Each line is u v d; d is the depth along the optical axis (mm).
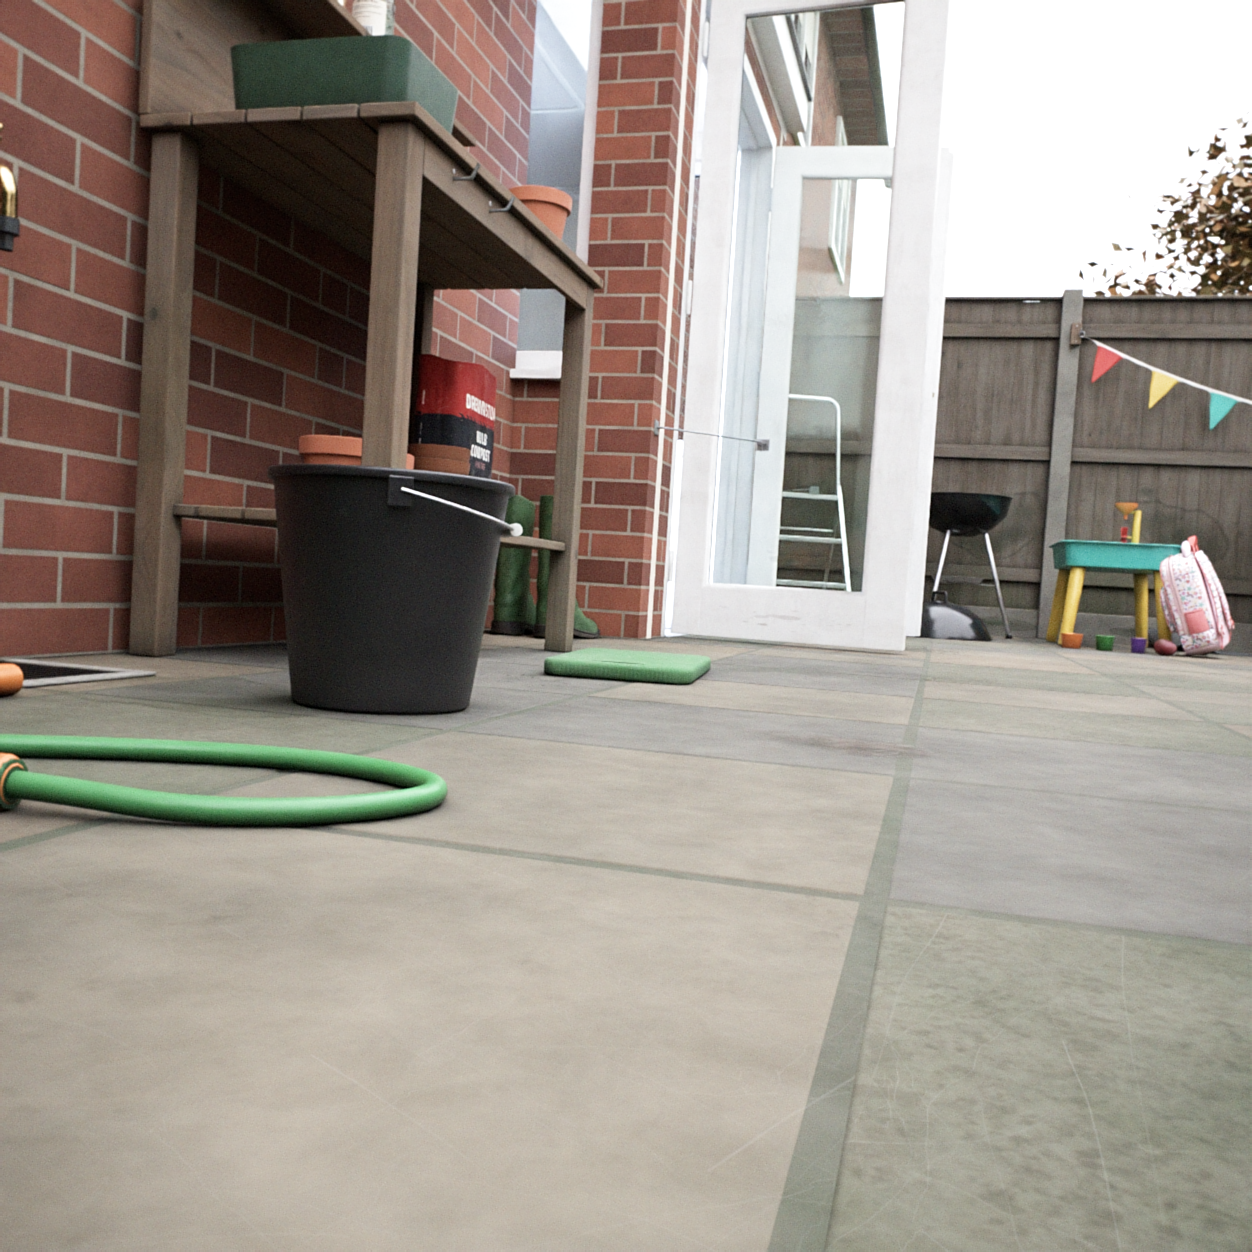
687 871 653
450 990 445
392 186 1653
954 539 6280
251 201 2068
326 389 2360
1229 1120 373
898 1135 348
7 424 1570
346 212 2097
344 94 1694
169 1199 289
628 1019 427
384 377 1663
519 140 3266
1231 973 528
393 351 1658
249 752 885
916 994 473
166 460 1765
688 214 3506
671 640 3365
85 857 603
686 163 3439
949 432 6274
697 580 3575
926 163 3320
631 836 732
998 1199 314
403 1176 307
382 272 1660
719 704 1600
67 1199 286
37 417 1621
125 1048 375
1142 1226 305
